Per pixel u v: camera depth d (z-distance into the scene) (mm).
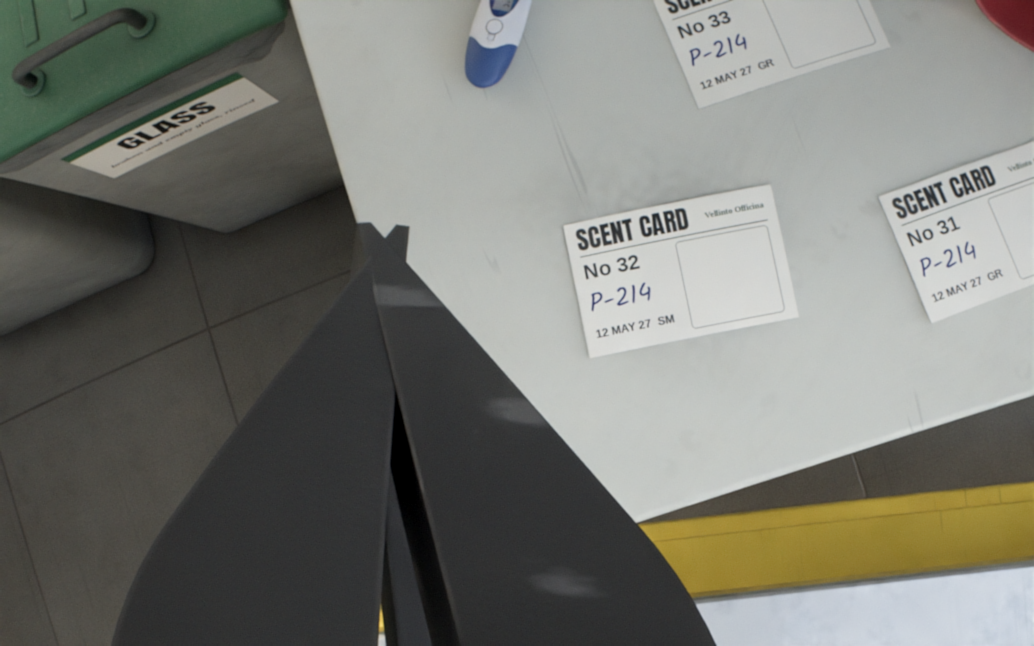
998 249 480
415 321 119
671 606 97
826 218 486
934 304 485
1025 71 469
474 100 492
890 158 480
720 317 494
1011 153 474
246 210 1333
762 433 499
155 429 1446
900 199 481
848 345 492
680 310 495
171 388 1438
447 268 502
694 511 1401
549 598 96
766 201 486
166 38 812
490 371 115
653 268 494
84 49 818
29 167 912
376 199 501
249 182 1229
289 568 93
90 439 1455
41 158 895
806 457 499
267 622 89
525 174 494
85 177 1001
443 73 492
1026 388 487
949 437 1365
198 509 95
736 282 492
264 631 88
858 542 1242
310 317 1412
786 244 489
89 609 1483
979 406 490
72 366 1446
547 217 496
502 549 99
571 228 495
